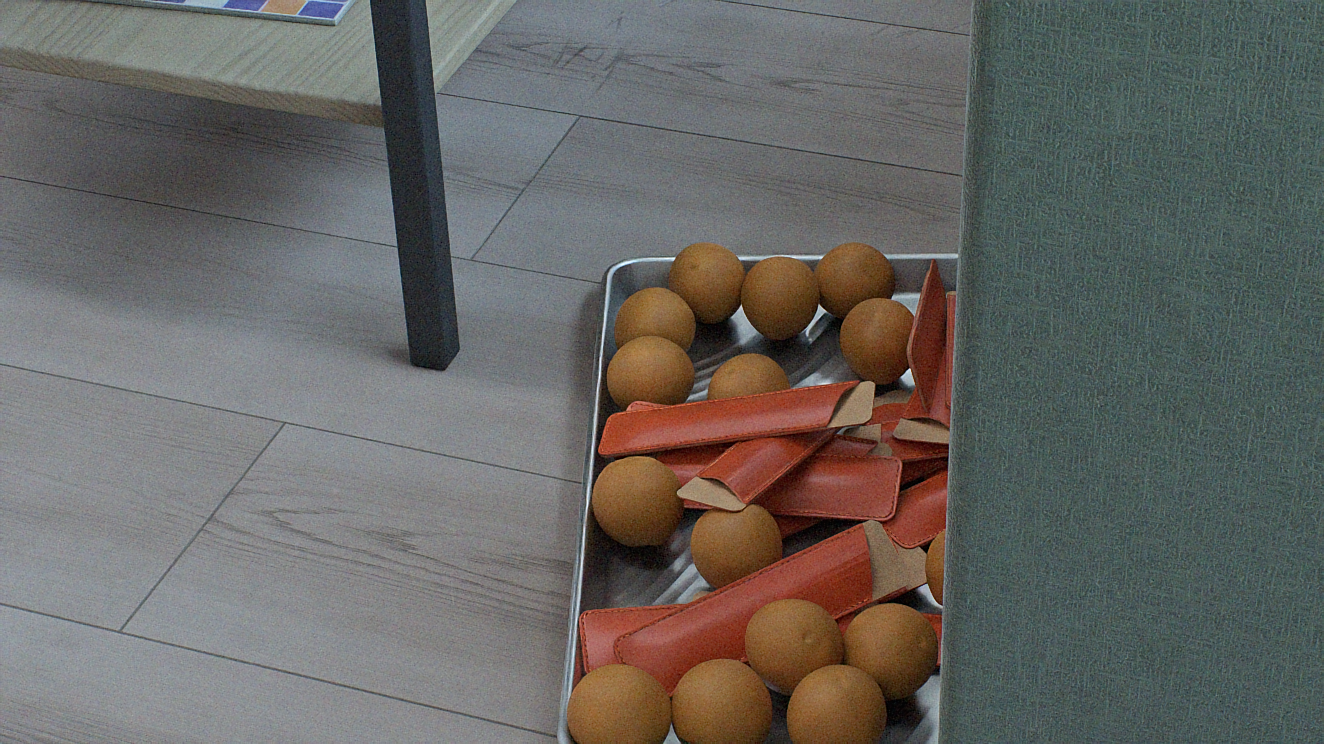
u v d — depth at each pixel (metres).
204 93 1.484
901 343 1.456
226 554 1.381
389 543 1.384
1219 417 0.830
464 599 1.343
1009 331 0.842
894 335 1.454
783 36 1.852
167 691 1.291
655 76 1.809
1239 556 0.860
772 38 1.850
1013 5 0.772
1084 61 0.774
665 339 1.451
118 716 1.277
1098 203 0.801
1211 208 0.786
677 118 1.758
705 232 1.635
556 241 1.632
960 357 0.860
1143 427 0.844
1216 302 0.805
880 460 1.372
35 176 1.722
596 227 1.644
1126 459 0.854
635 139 1.736
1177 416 0.836
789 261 1.509
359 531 1.393
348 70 1.479
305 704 1.280
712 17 1.881
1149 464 0.852
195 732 1.266
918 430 1.400
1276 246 0.785
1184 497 0.854
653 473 1.345
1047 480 0.872
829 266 1.517
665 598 1.336
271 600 1.348
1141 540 0.872
